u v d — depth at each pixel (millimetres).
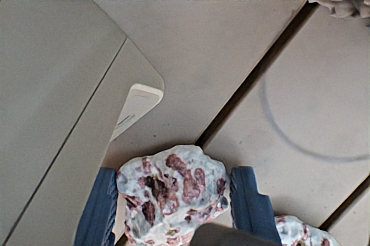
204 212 197
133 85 157
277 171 221
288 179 223
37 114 95
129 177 198
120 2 186
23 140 86
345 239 240
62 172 89
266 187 224
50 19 134
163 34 192
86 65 133
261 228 166
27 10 126
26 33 116
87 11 166
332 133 215
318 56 200
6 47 104
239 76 202
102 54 149
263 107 208
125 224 206
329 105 210
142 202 197
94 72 134
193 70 199
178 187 191
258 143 215
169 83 201
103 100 127
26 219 73
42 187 81
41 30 124
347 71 204
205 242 52
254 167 220
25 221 72
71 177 91
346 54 201
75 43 137
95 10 175
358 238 240
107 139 115
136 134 209
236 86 203
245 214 174
